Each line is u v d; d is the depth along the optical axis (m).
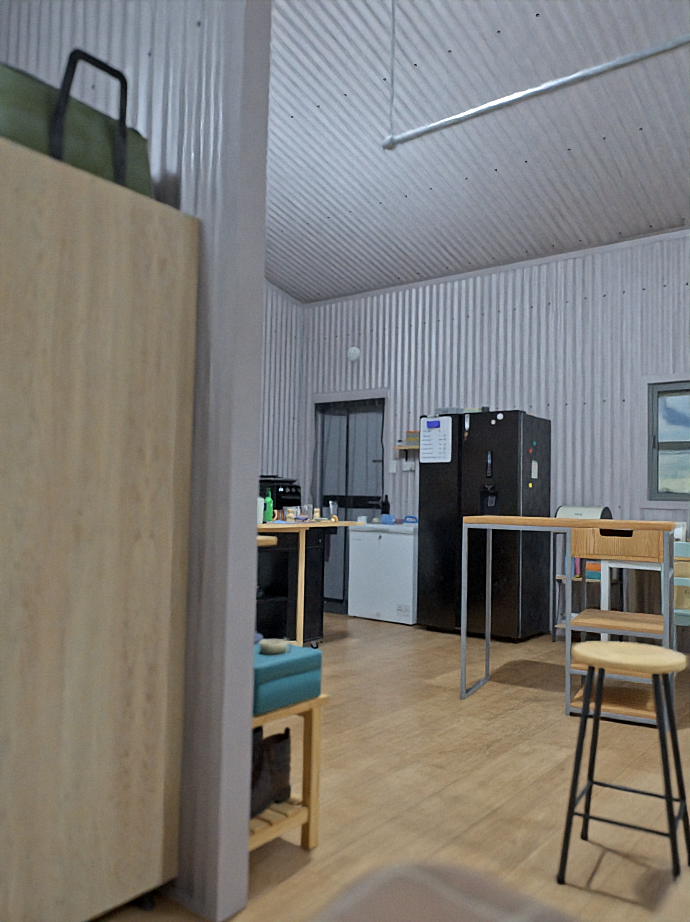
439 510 5.865
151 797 1.855
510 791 2.694
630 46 3.962
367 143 5.080
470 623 5.638
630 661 2.015
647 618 3.819
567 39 3.966
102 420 1.759
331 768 2.882
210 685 1.906
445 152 5.035
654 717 3.483
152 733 1.860
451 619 5.743
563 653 5.164
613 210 5.386
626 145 4.699
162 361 1.903
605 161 4.867
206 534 1.931
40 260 1.640
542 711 3.728
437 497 5.883
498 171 5.146
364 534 6.476
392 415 7.020
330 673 4.430
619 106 4.379
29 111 1.717
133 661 1.818
